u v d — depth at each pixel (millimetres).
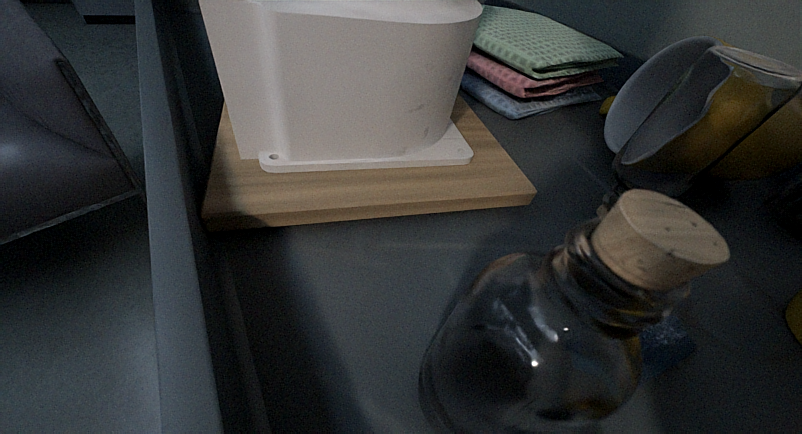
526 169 233
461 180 183
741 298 174
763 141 202
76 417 842
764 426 127
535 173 231
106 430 833
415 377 122
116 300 1069
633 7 392
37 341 952
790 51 299
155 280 92
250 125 156
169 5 348
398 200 164
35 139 882
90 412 854
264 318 129
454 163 192
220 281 134
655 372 124
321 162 169
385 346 128
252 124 156
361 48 132
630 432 119
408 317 138
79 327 995
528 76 263
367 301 141
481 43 276
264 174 163
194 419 71
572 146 268
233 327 123
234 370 109
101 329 1000
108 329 1003
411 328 135
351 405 112
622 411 124
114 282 1111
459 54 157
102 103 1834
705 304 167
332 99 146
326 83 139
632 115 271
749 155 209
